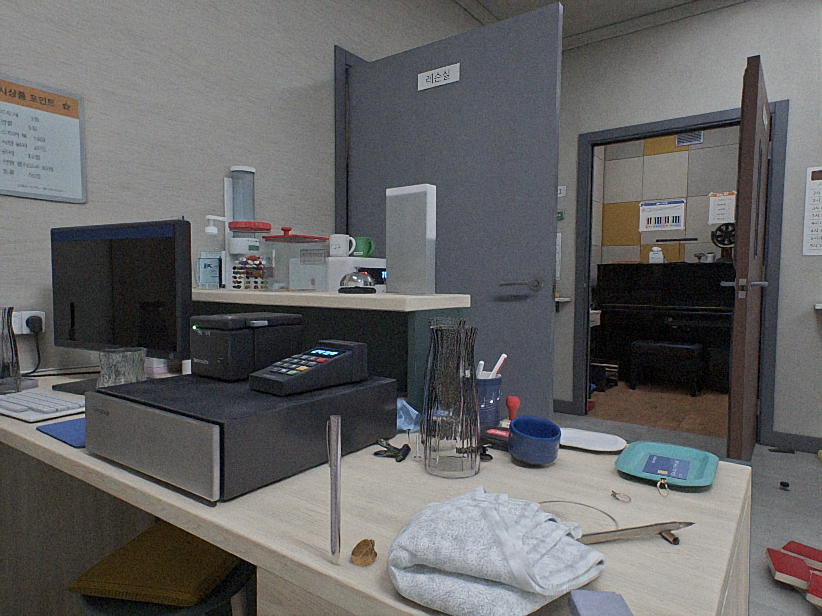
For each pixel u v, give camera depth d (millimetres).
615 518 605
